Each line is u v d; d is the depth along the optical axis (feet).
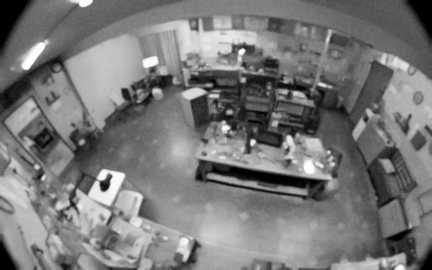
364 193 6.576
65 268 1.369
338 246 4.887
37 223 1.988
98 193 4.972
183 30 13.148
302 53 11.867
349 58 10.151
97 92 11.595
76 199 4.261
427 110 3.119
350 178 7.528
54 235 1.707
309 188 7.481
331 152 9.032
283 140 6.549
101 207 4.273
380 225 4.804
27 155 5.454
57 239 1.687
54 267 1.167
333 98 12.387
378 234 4.552
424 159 3.344
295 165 5.795
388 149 6.084
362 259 3.984
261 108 10.492
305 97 9.743
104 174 5.691
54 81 6.849
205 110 11.016
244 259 3.405
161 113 13.618
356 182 7.239
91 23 2.986
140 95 14.554
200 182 8.245
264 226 6.289
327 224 5.836
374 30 2.518
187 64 16.199
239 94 11.037
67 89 8.286
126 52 13.674
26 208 2.008
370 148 7.583
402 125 5.015
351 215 5.846
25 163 5.271
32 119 9.367
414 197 3.609
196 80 15.977
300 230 5.898
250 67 13.800
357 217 5.665
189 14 4.281
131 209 6.348
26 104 8.205
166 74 16.267
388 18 1.276
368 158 7.681
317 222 6.025
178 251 2.957
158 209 7.070
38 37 1.344
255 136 6.808
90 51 9.286
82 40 5.514
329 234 5.444
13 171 2.823
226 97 10.733
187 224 6.531
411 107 4.420
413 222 2.894
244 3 3.636
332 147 9.596
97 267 2.525
